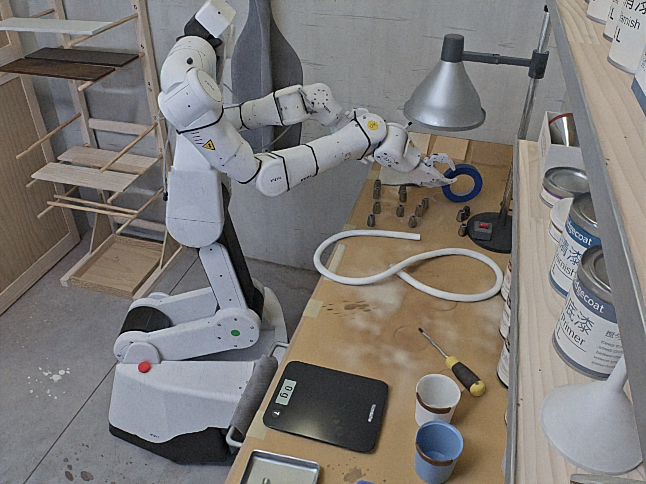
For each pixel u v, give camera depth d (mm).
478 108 1324
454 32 1881
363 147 1343
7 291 2451
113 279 2646
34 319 2429
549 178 950
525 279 780
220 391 1661
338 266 1418
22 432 1947
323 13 1975
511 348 678
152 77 2278
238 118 1546
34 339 2329
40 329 2379
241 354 1887
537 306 734
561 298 747
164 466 1853
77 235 2872
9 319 2426
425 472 913
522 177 1025
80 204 2920
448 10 1844
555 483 524
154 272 2650
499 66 1902
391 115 2130
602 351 605
